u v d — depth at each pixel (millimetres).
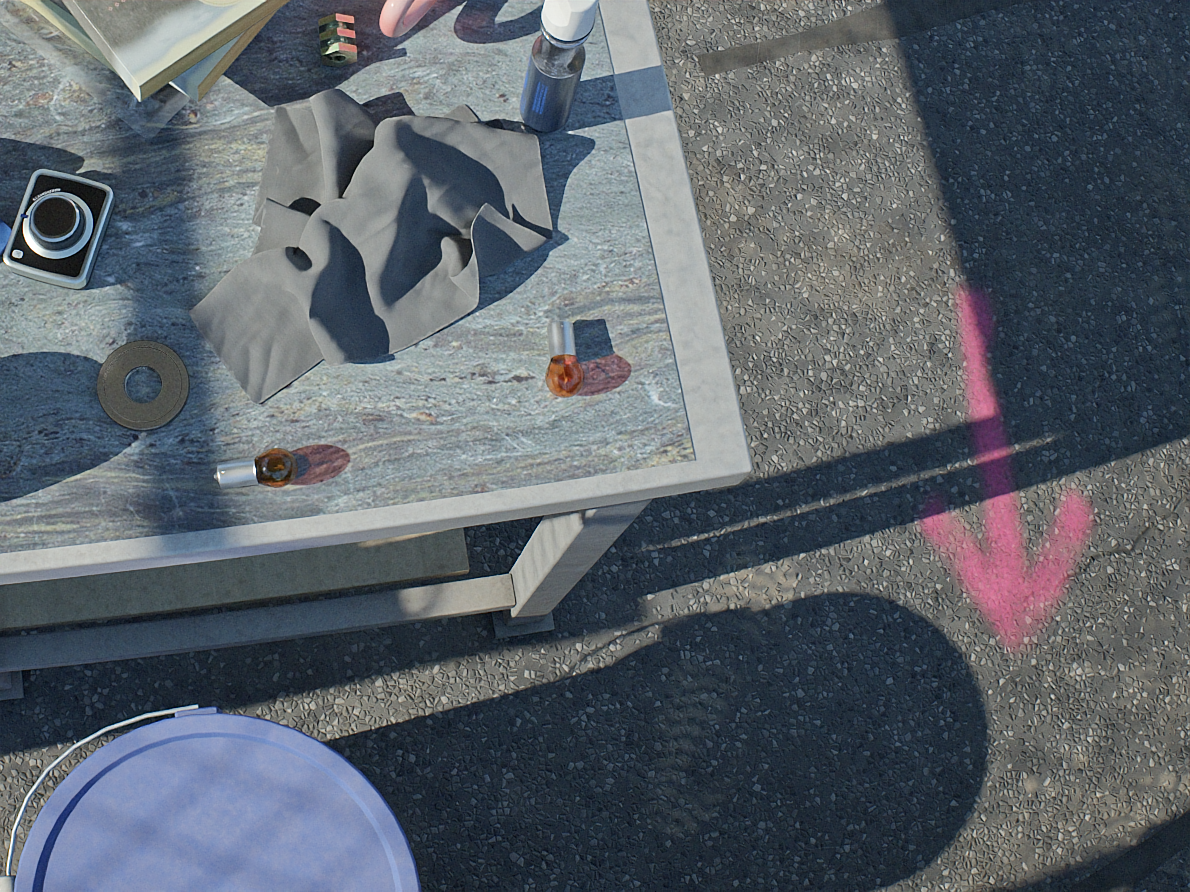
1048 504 1662
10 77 1026
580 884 1521
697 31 1887
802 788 1553
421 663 1611
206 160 1003
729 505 1670
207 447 933
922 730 1573
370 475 926
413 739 1581
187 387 942
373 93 1020
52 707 1594
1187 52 1874
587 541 1146
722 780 1559
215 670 1610
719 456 929
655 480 924
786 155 1825
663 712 1588
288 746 1229
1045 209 1796
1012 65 1868
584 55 935
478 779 1564
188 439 935
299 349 955
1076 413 1701
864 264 1773
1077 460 1681
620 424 936
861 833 1533
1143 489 1666
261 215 978
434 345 956
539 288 969
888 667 1599
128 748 1228
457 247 967
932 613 1620
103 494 923
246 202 992
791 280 1767
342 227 962
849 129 1837
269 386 946
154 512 918
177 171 1000
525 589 1413
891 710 1582
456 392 945
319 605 1490
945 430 1697
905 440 1694
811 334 1742
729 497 1674
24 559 909
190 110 1016
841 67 1868
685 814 1546
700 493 1676
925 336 1739
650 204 990
